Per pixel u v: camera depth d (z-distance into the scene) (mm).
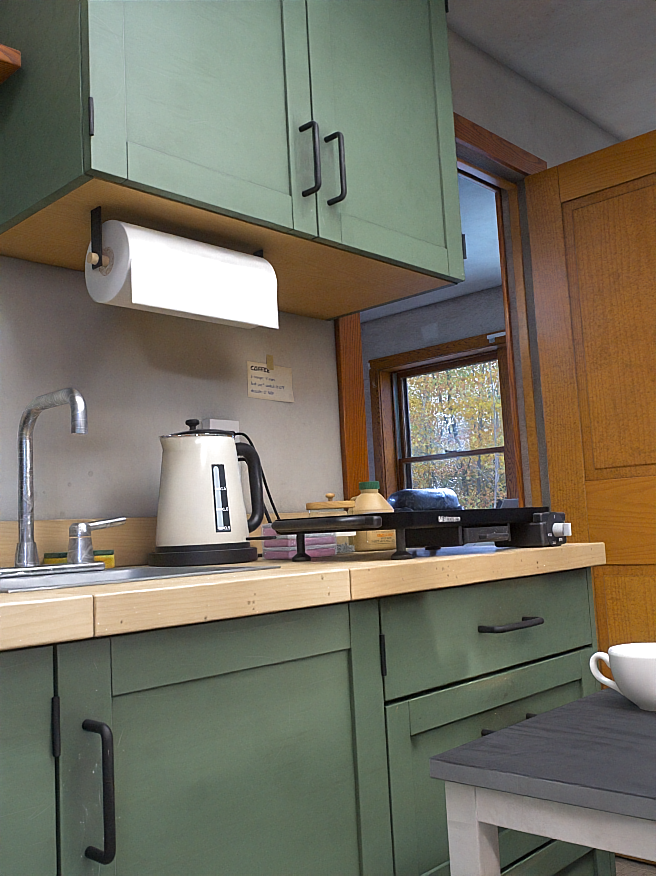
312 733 973
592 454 2487
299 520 1210
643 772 763
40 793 730
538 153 2784
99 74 1118
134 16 1178
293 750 949
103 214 1243
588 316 2510
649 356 2377
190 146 1224
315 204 1395
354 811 1007
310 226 1380
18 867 709
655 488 2345
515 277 2730
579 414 2520
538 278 2628
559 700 1367
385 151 1559
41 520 1375
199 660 865
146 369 1578
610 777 754
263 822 907
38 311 1434
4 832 704
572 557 1387
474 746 882
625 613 2392
